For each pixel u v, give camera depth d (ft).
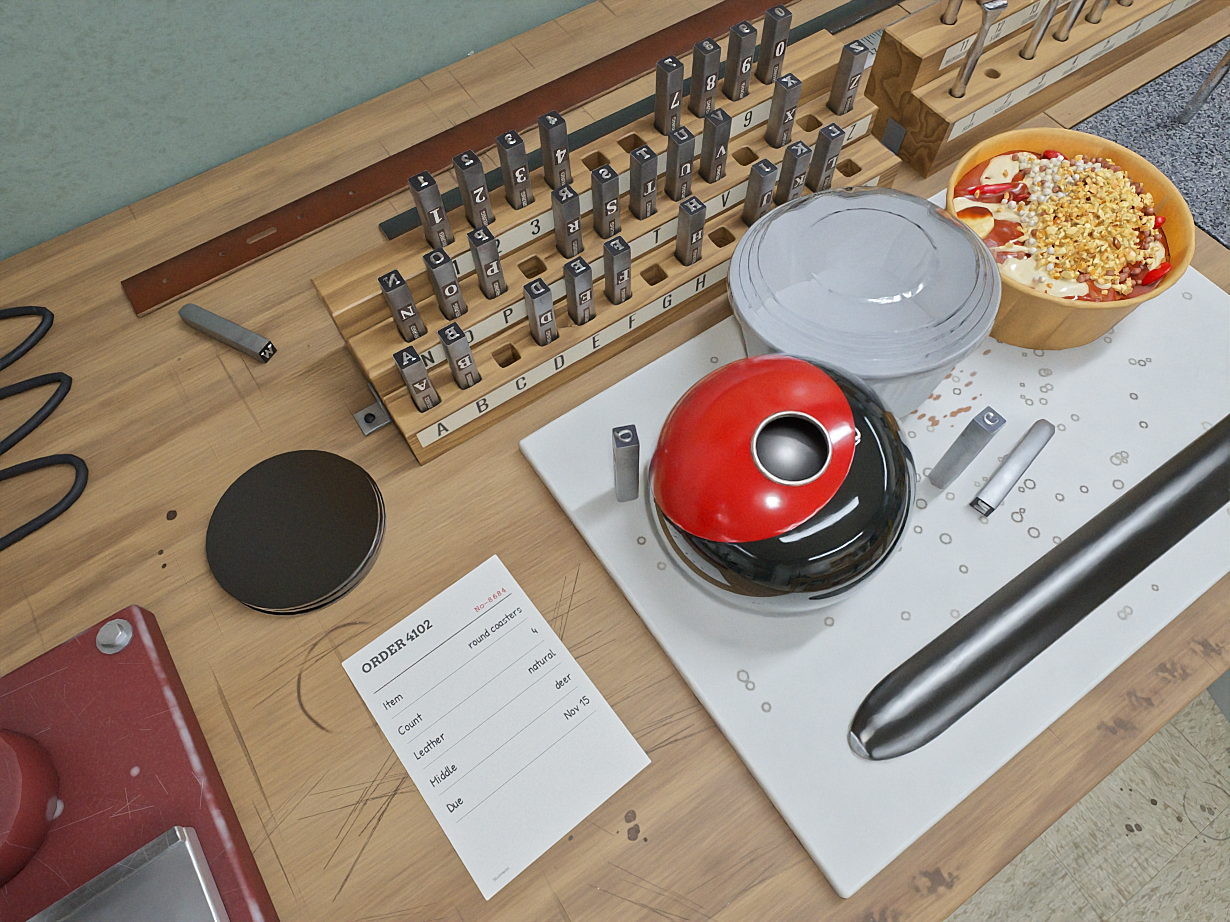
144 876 1.177
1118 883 3.823
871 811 1.263
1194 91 2.064
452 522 1.548
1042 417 1.584
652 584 1.440
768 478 1.168
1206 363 1.635
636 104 2.061
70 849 1.231
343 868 1.277
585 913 1.242
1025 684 1.349
